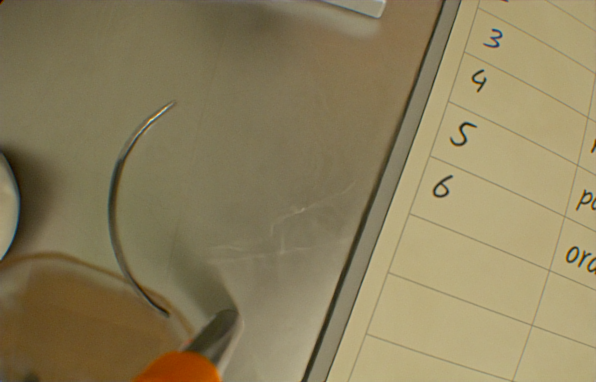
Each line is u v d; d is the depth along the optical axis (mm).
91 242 127
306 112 139
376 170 141
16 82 125
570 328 145
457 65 144
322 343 133
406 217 138
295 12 140
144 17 133
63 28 128
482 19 146
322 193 138
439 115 142
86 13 130
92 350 124
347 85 141
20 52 126
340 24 142
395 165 139
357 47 143
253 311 133
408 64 145
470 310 139
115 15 131
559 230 146
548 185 146
